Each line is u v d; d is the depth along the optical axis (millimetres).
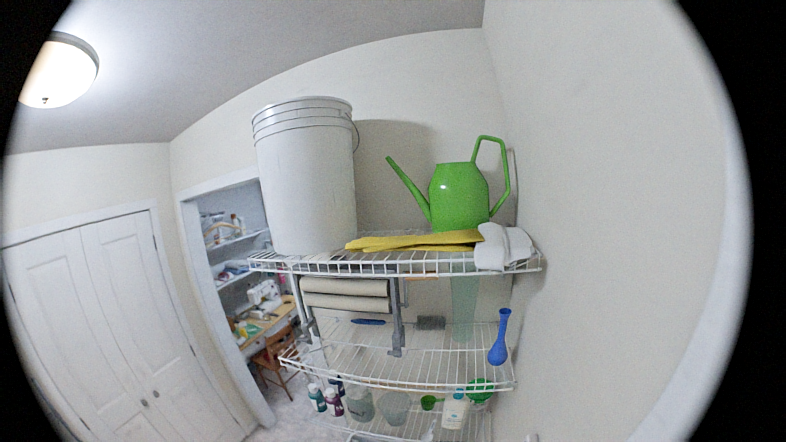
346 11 467
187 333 1175
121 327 722
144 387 736
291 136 503
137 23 206
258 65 668
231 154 934
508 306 711
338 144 561
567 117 238
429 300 793
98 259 652
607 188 174
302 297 739
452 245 484
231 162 942
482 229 535
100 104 374
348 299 671
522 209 561
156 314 987
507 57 417
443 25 551
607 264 178
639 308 112
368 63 683
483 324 743
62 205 436
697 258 51
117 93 392
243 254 2565
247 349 1824
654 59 55
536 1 183
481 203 570
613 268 165
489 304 731
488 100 603
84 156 539
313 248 567
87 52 153
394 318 634
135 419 577
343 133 572
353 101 729
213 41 432
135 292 868
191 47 409
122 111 508
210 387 1230
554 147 308
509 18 307
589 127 188
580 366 200
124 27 188
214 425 1122
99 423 342
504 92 537
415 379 886
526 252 377
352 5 442
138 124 685
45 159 305
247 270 2232
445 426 614
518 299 598
